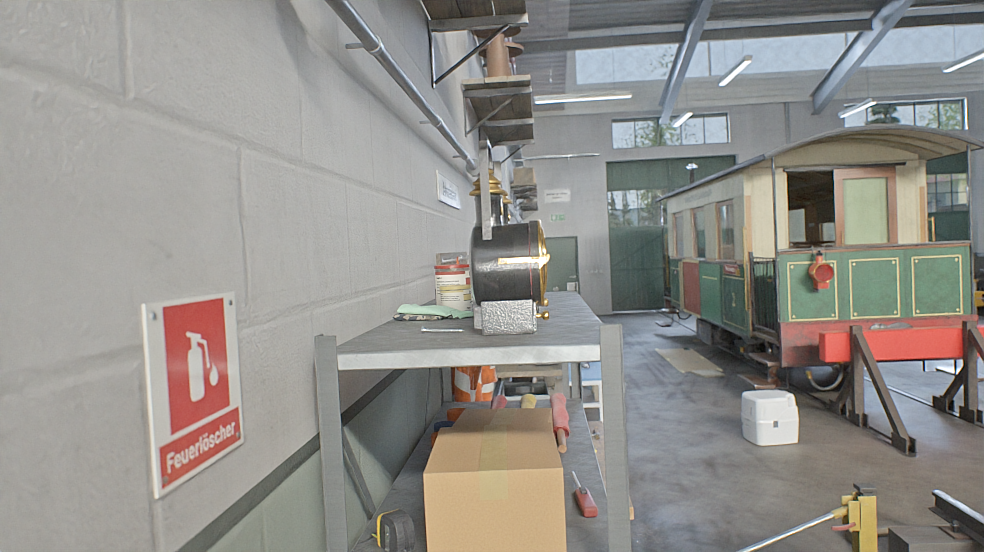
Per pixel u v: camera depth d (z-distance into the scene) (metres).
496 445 1.289
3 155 0.508
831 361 6.426
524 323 1.220
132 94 0.677
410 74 2.237
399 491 1.516
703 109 17.185
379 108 1.765
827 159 7.855
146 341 0.677
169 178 0.739
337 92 1.392
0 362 0.496
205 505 0.783
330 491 1.102
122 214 0.652
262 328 0.967
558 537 1.145
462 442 1.322
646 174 17.630
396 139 1.964
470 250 1.199
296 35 1.162
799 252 7.039
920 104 17.393
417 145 2.309
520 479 1.143
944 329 6.339
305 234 1.163
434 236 2.590
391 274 1.817
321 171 1.265
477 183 1.236
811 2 13.192
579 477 1.551
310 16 1.241
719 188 8.992
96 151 0.617
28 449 0.519
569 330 1.251
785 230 7.912
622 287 17.771
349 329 1.401
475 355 1.083
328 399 1.097
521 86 3.844
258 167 0.979
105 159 0.630
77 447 0.574
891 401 5.779
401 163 2.021
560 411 2.034
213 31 0.857
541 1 12.999
